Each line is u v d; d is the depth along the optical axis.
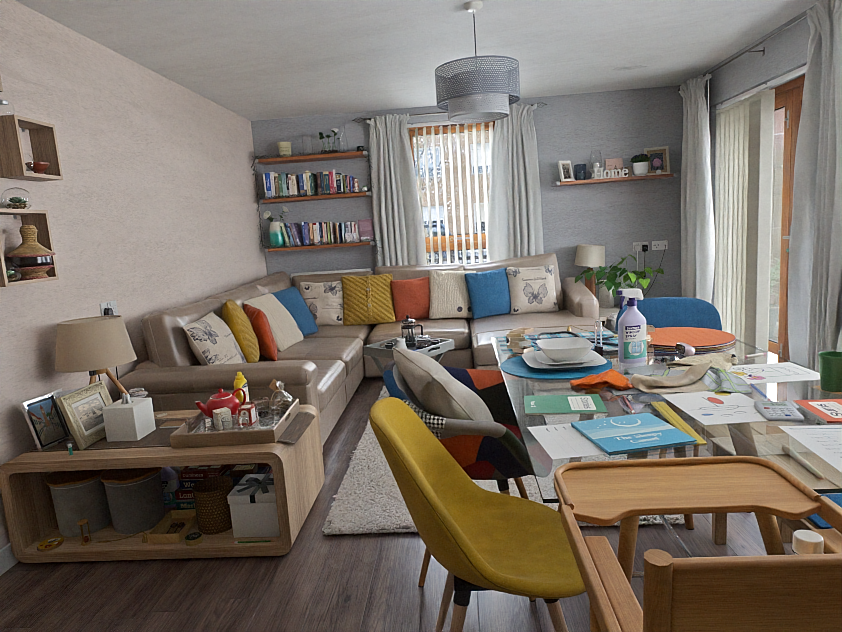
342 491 2.873
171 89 4.120
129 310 3.435
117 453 2.384
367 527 2.517
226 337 3.518
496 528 1.604
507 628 1.863
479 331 4.695
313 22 3.186
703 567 0.638
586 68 4.590
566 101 5.530
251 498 2.395
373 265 5.890
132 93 3.605
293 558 2.352
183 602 2.114
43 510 2.560
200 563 2.363
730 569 0.636
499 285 5.205
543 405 1.649
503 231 5.677
